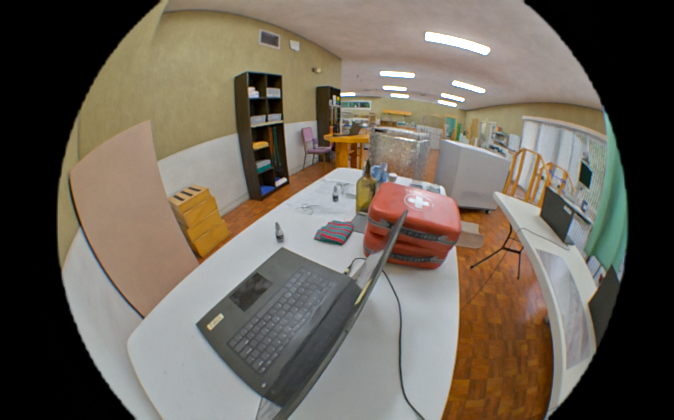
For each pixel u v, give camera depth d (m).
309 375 0.095
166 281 0.711
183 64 0.801
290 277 0.435
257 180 2.267
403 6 0.987
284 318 0.336
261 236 0.600
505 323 0.816
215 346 0.248
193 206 1.290
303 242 0.579
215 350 0.241
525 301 0.905
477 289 1.149
